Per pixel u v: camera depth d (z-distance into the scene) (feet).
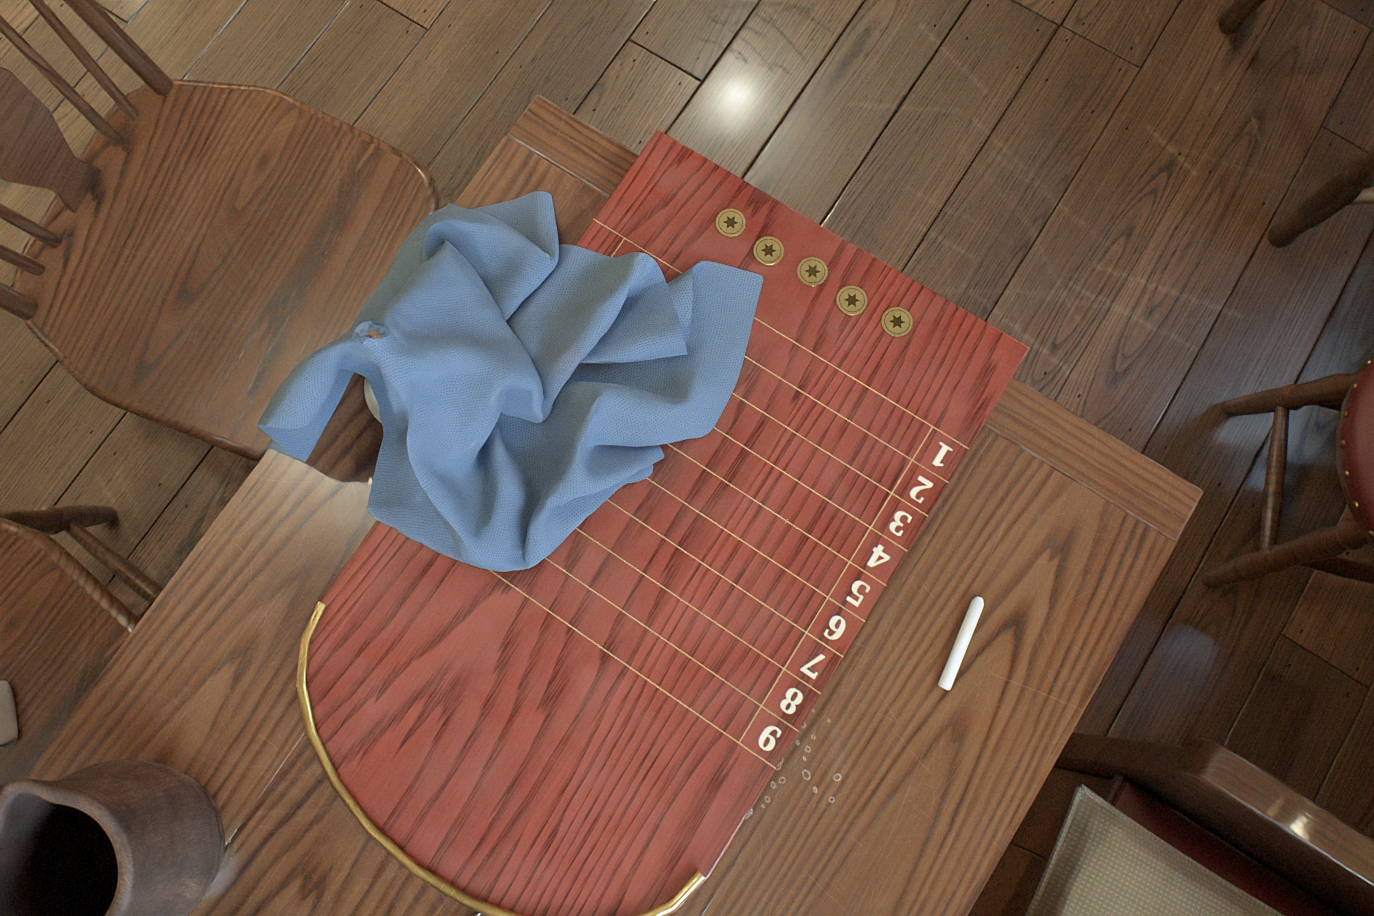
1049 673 3.129
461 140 6.259
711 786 3.024
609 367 3.323
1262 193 6.016
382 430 3.371
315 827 3.093
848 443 3.247
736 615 3.135
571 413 3.182
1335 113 6.119
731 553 3.178
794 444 3.251
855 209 6.073
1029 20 6.324
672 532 3.199
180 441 5.875
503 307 3.372
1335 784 5.247
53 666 4.174
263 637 3.229
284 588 3.262
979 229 6.019
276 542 3.297
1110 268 5.938
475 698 3.103
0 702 4.069
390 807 3.038
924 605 3.188
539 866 2.987
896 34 6.331
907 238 6.021
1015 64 6.258
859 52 6.311
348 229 4.579
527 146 3.594
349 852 3.073
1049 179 6.078
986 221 6.029
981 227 6.022
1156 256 5.946
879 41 6.323
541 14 6.444
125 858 2.551
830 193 6.101
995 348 3.303
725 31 6.373
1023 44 6.287
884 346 3.316
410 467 3.184
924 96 6.228
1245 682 5.384
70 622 4.214
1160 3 6.324
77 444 5.890
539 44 6.394
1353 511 4.302
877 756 3.090
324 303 4.502
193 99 4.753
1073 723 3.093
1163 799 4.041
